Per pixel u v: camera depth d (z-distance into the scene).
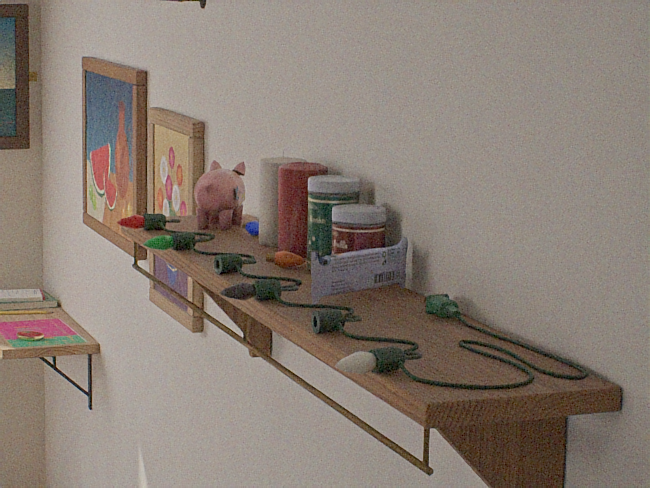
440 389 1.493
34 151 3.998
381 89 2.015
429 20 1.875
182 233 2.179
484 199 1.766
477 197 1.781
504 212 1.723
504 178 1.720
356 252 1.882
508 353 1.630
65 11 3.683
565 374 1.540
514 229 1.704
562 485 1.633
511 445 1.598
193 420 2.860
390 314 1.810
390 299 1.891
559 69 1.600
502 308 1.738
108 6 3.302
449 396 1.469
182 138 2.780
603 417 1.552
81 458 3.739
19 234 4.020
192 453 2.876
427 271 1.912
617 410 1.517
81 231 3.627
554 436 1.614
